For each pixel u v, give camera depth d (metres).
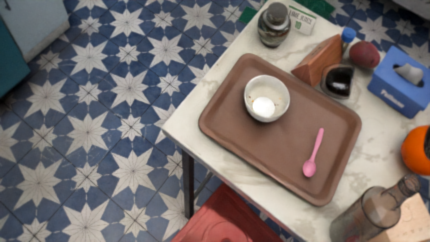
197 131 0.929
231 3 2.192
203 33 2.067
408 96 0.932
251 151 0.909
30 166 1.638
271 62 1.048
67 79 1.869
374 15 2.213
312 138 0.936
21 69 1.721
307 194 0.845
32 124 1.737
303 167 0.884
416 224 0.735
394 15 2.223
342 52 1.064
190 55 1.988
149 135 1.745
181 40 2.034
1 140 1.689
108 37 2.014
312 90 0.983
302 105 0.982
